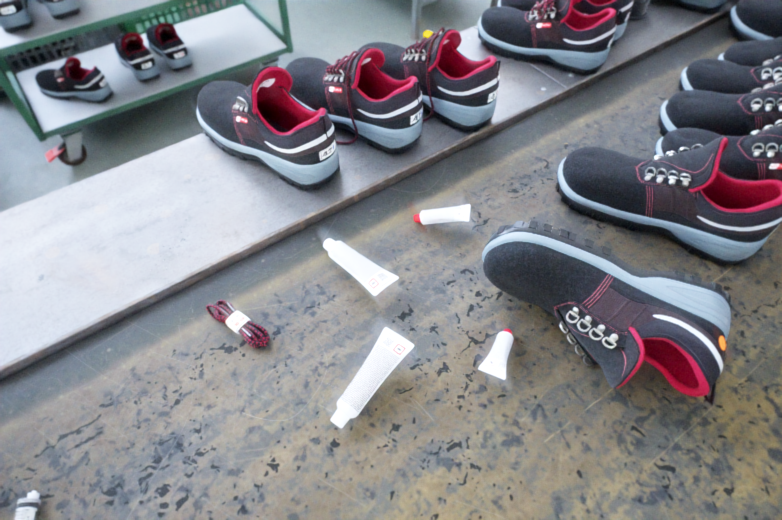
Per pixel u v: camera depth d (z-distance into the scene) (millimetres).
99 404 609
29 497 536
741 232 687
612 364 591
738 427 600
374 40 2487
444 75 866
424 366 643
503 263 630
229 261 734
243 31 2150
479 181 843
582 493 555
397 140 852
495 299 704
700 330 583
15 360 629
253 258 742
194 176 843
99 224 778
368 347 658
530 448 583
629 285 612
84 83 1778
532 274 619
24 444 580
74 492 550
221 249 752
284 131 872
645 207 742
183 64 1943
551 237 624
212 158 870
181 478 560
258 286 713
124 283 714
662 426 600
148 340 661
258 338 651
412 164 849
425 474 565
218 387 623
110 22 1646
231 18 2212
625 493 555
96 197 812
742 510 546
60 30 1579
